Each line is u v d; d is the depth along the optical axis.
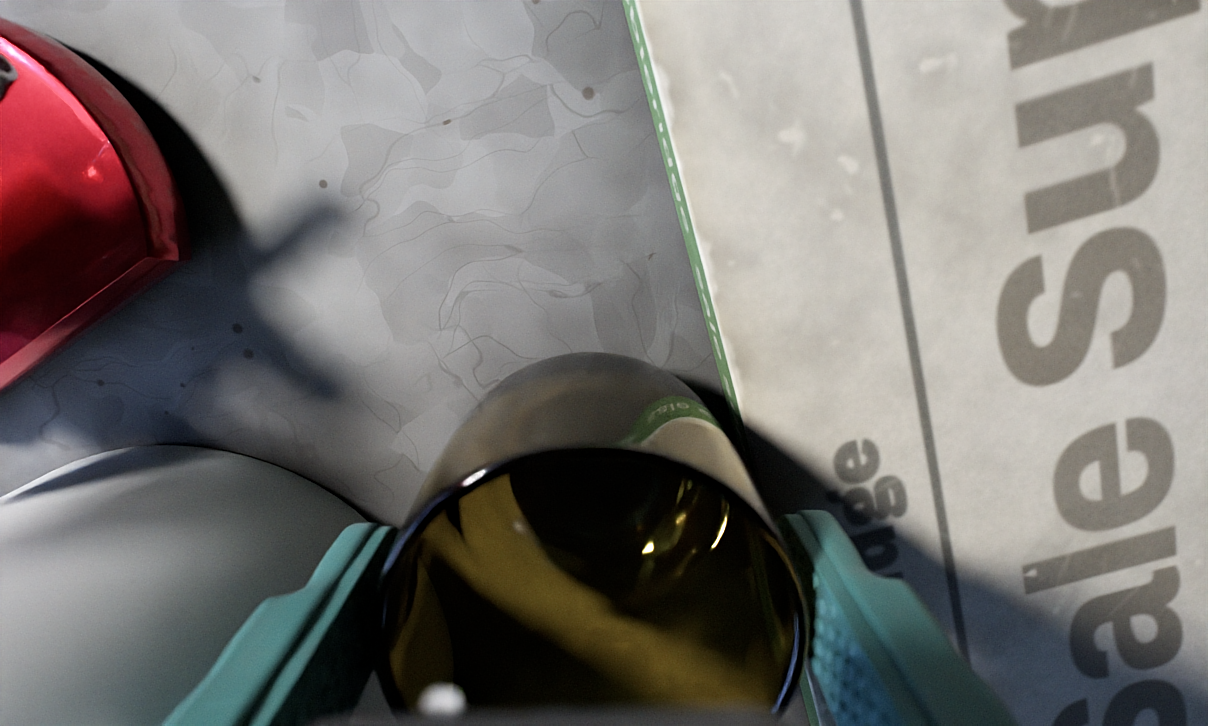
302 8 0.156
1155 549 0.170
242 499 0.168
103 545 0.137
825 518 0.127
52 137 0.145
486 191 0.169
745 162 0.140
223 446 0.188
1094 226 0.145
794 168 0.140
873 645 0.093
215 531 0.154
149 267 0.157
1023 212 0.144
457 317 0.178
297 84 0.161
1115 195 0.143
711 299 0.149
